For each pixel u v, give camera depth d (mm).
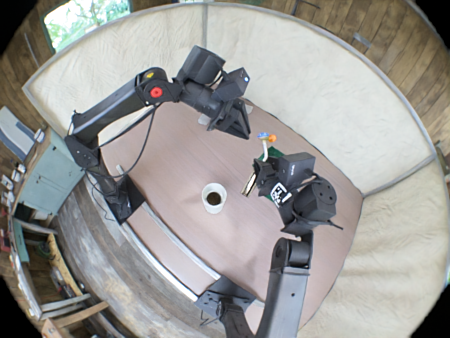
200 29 652
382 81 281
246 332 172
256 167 384
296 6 511
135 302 800
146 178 631
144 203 559
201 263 479
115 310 670
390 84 243
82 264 821
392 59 303
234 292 426
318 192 193
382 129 405
